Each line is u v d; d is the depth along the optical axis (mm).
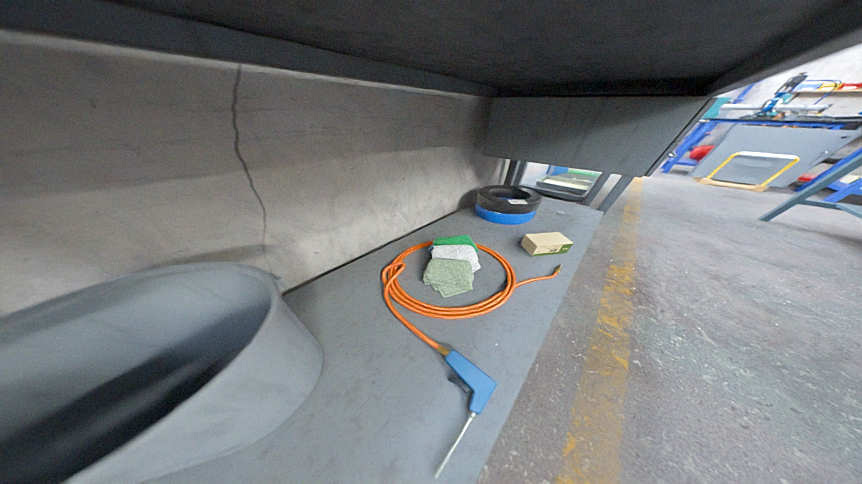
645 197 1785
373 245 773
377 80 420
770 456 416
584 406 478
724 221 1402
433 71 494
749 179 2061
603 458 406
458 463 292
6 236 257
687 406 485
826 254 1080
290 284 595
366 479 276
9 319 221
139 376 305
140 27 219
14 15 177
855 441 440
